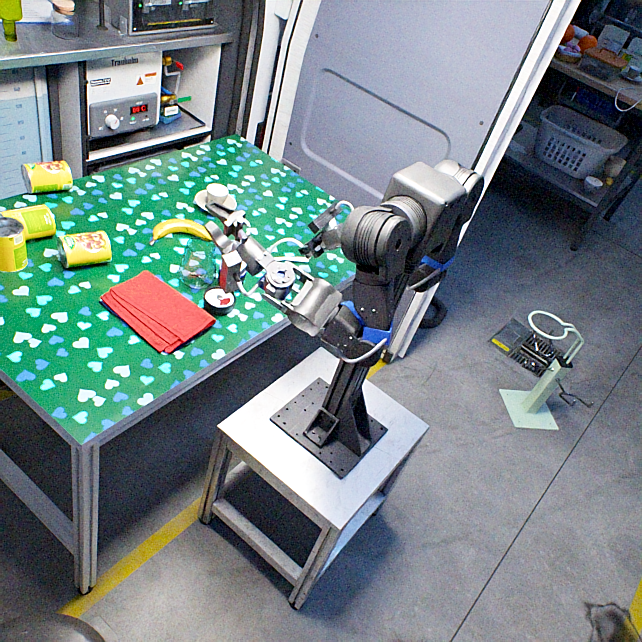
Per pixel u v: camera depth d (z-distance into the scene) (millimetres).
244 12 2121
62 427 1191
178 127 2367
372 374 2516
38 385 1243
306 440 1592
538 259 3522
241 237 1166
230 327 1494
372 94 2043
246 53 2219
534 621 1931
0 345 1290
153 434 2055
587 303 3316
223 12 2217
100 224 1648
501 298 3149
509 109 1826
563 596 2018
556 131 3619
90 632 1169
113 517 1824
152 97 2162
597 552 2175
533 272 3408
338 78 2091
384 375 2531
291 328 2591
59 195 1692
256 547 1736
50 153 2036
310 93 2168
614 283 3537
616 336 3159
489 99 1833
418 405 2457
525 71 1756
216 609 1713
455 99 1889
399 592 1881
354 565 1904
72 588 1664
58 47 1755
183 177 1911
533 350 2994
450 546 2038
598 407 2728
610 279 3558
